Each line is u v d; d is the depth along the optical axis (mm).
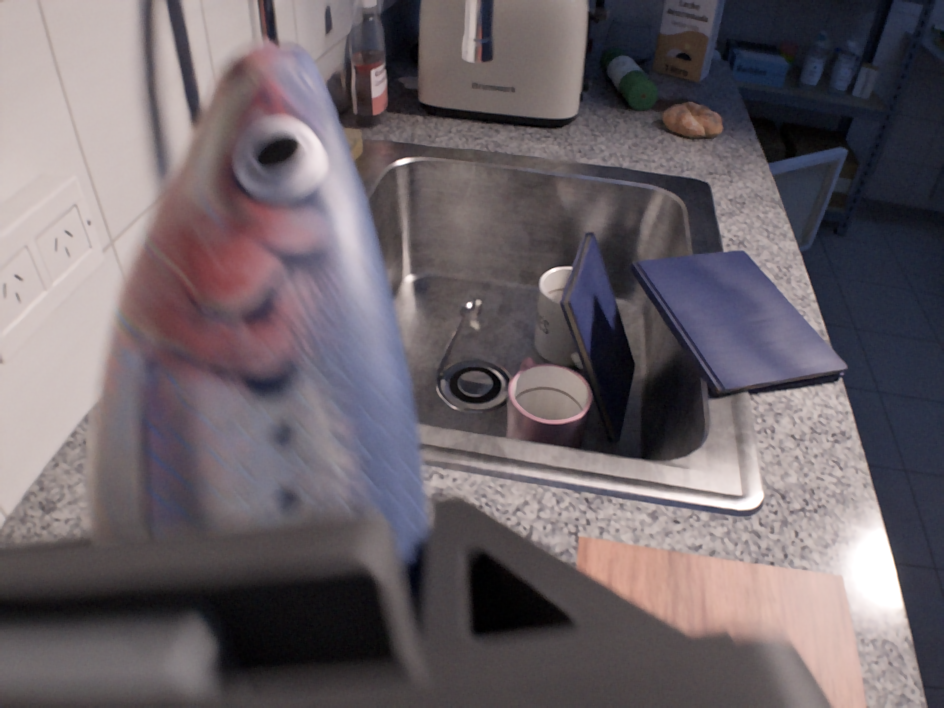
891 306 2170
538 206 855
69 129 434
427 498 458
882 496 1566
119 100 481
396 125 924
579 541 434
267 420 83
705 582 413
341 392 86
